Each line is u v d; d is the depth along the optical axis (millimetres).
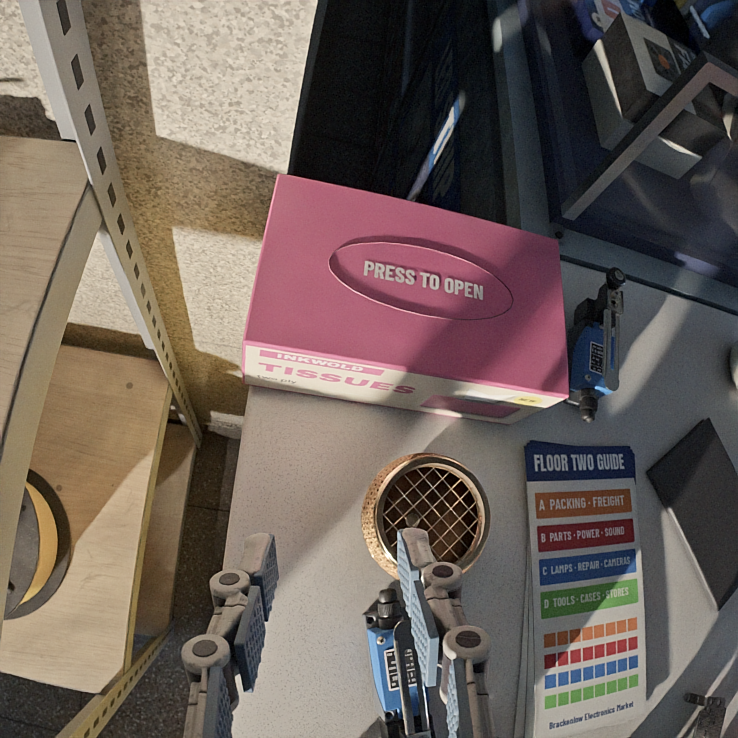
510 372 288
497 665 304
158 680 1021
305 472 319
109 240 425
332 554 306
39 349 270
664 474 370
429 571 191
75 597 589
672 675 326
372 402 336
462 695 129
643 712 308
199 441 1180
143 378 704
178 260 488
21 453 261
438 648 168
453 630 157
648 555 354
